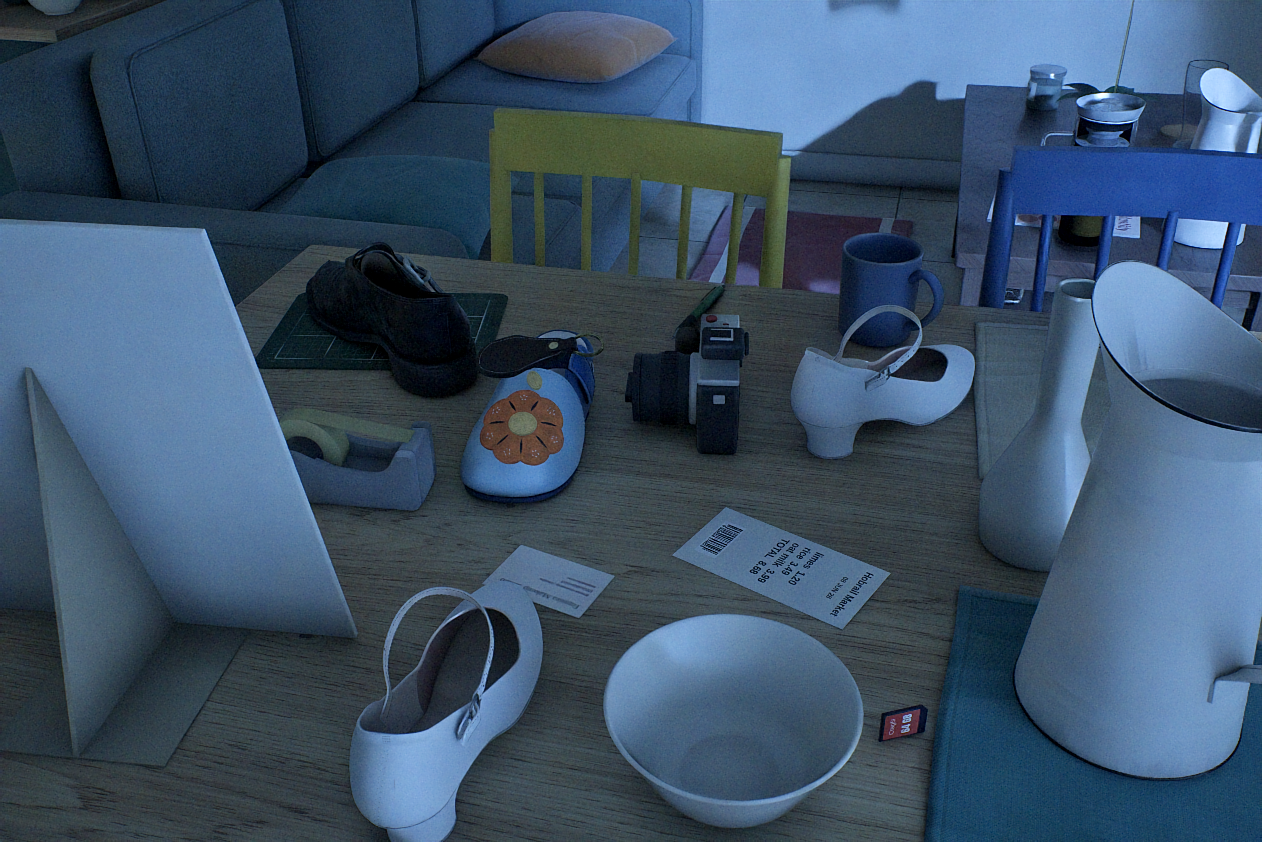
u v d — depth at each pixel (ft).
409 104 10.057
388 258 3.791
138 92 6.563
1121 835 2.301
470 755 2.311
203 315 2.103
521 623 2.645
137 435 2.371
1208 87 6.976
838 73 11.729
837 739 2.311
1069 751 2.465
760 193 4.750
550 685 2.672
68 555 2.423
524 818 2.359
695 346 3.639
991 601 2.879
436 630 2.615
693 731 2.502
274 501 2.466
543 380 3.357
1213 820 2.329
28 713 2.618
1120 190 4.468
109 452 2.423
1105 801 2.370
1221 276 4.520
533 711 2.604
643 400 3.474
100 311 2.131
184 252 2.002
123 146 6.679
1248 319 7.025
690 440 3.534
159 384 2.251
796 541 3.106
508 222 5.157
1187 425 2.080
